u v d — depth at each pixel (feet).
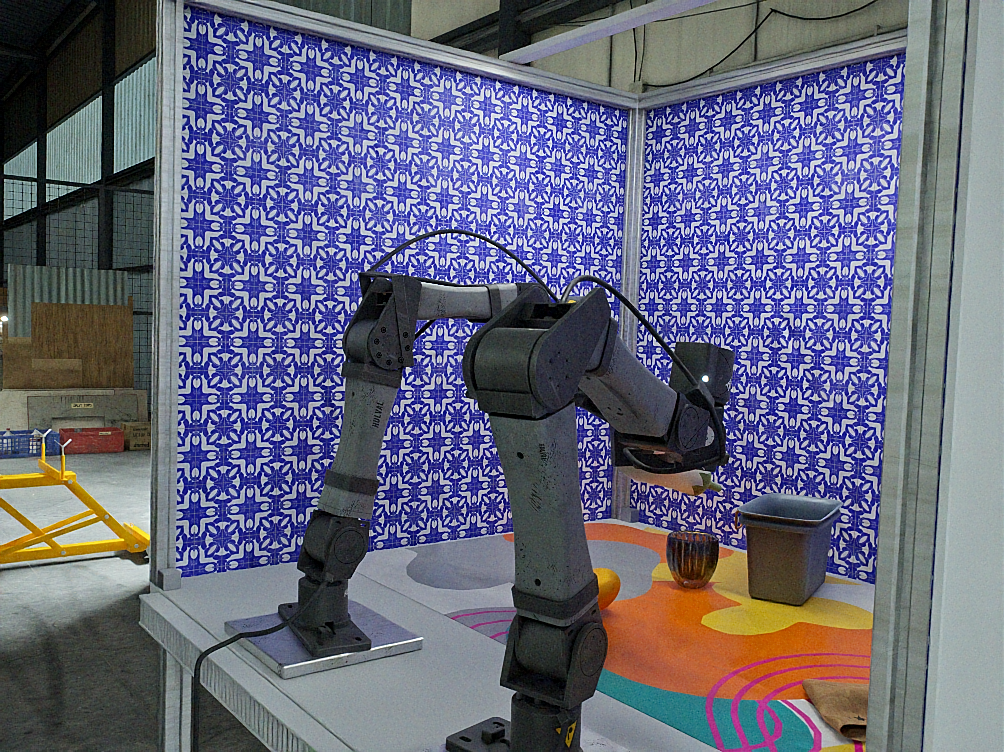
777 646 4.049
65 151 53.206
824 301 5.369
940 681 1.434
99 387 30.448
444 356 5.698
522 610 2.703
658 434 3.007
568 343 2.493
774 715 3.316
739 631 4.234
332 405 5.254
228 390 4.877
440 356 5.680
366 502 3.891
